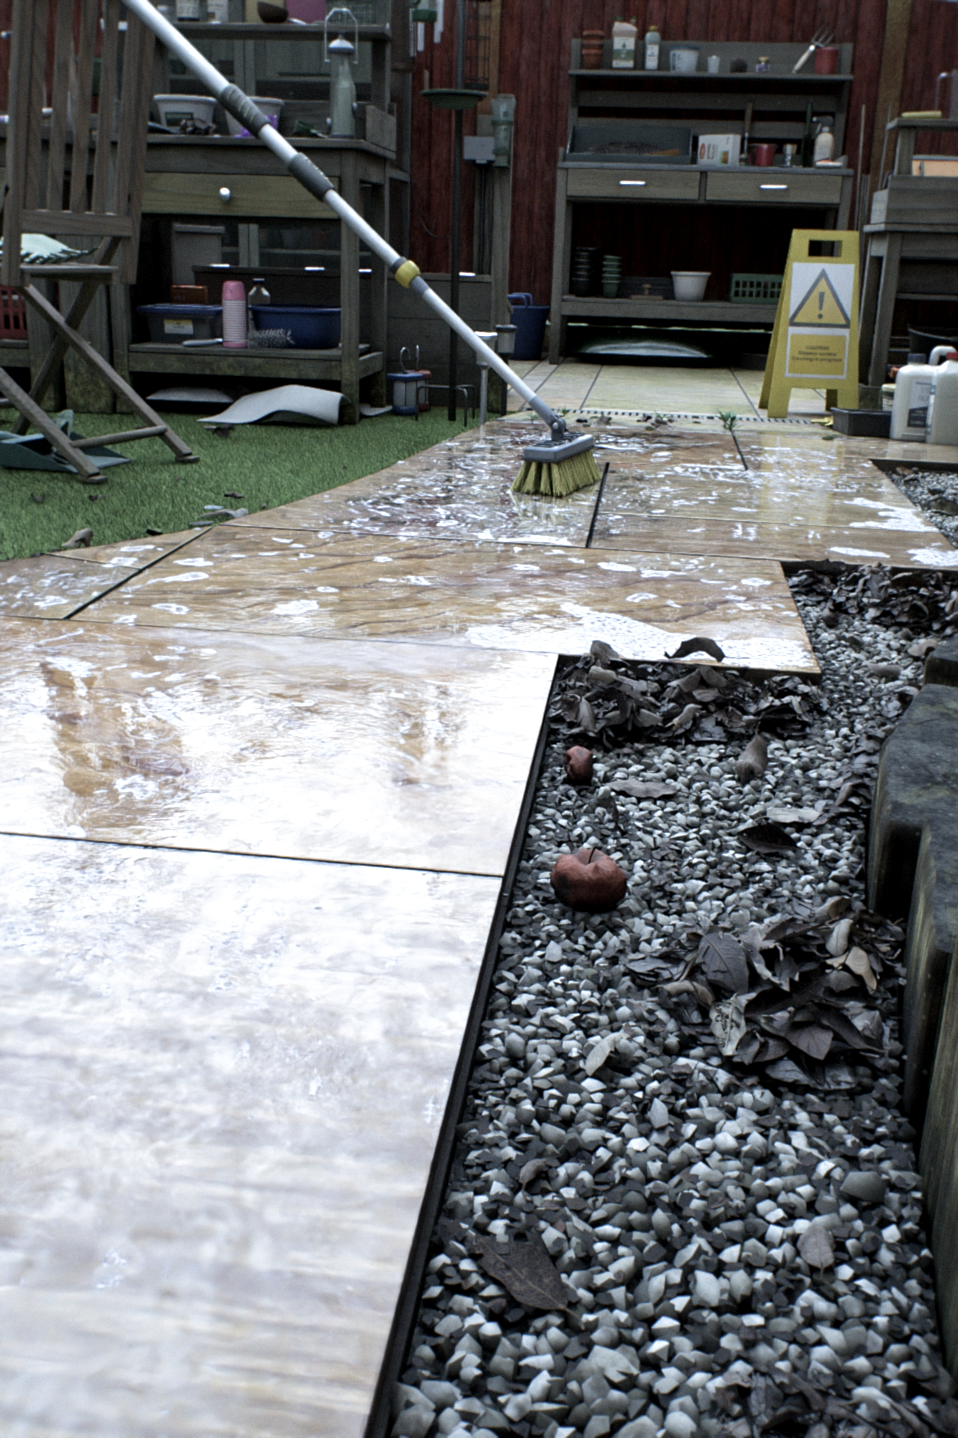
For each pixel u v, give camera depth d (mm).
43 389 3432
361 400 4628
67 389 4127
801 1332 629
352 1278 628
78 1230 651
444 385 4579
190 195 3911
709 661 1587
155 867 1022
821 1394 577
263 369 4065
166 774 1196
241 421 4024
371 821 1117
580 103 6555
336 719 1348
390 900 986
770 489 2737
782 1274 670
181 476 3121
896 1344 625
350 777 1205
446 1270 662
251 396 4121
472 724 1348
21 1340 586
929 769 1104
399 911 970
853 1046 830
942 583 1940
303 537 2146
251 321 4401
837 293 4539
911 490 2953
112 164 3924
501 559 2051
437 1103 757
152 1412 553
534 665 1543
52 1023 818
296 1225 660
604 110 6628
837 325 4550
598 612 1779
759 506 2551
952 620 1801
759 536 2285
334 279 4511
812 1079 816
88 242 3979
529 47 6581
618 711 1371
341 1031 822
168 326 4218
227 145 3876
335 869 1030
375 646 1591
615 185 6130
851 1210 710
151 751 1247
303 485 3047
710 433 3523
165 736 1285
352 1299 616
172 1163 700
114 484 3029
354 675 1484
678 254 6801
